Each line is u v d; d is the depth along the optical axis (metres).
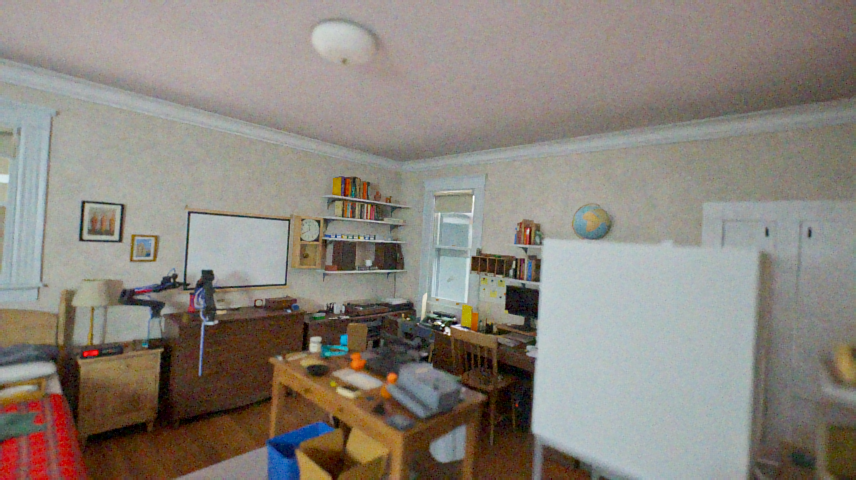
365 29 1.907
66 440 1.836
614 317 1.679
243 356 3.404
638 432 1.594
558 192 3.767
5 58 2.527
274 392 2.511
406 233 5.231
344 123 3.547
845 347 1.116
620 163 3.386
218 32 2.023
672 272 1.536
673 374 1.518
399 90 2.671
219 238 3.651
